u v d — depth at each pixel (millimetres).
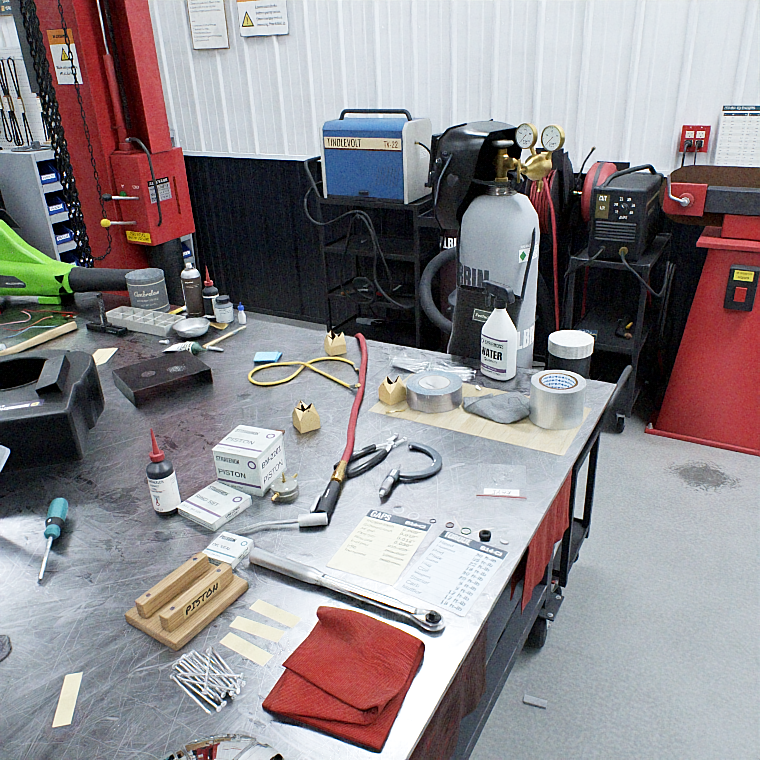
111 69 2768
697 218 3041
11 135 5509
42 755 923
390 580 1191
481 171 2146
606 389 1792
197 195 4904
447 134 1955
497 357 1834
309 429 1661
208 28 4284
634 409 3533
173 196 3025
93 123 2834
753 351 2985
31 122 5384
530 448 1552
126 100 2819
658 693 2022
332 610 1075
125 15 2786
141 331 2296
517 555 1236
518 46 3475
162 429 1702
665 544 2602
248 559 1257
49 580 1230
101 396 1807
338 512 1372
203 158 4720
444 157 1963
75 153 2956
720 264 2936
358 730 927
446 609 1125
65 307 2557
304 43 4037
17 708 991
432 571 1207
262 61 4220
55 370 1670
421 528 1314
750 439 3110
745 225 2895
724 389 3094
